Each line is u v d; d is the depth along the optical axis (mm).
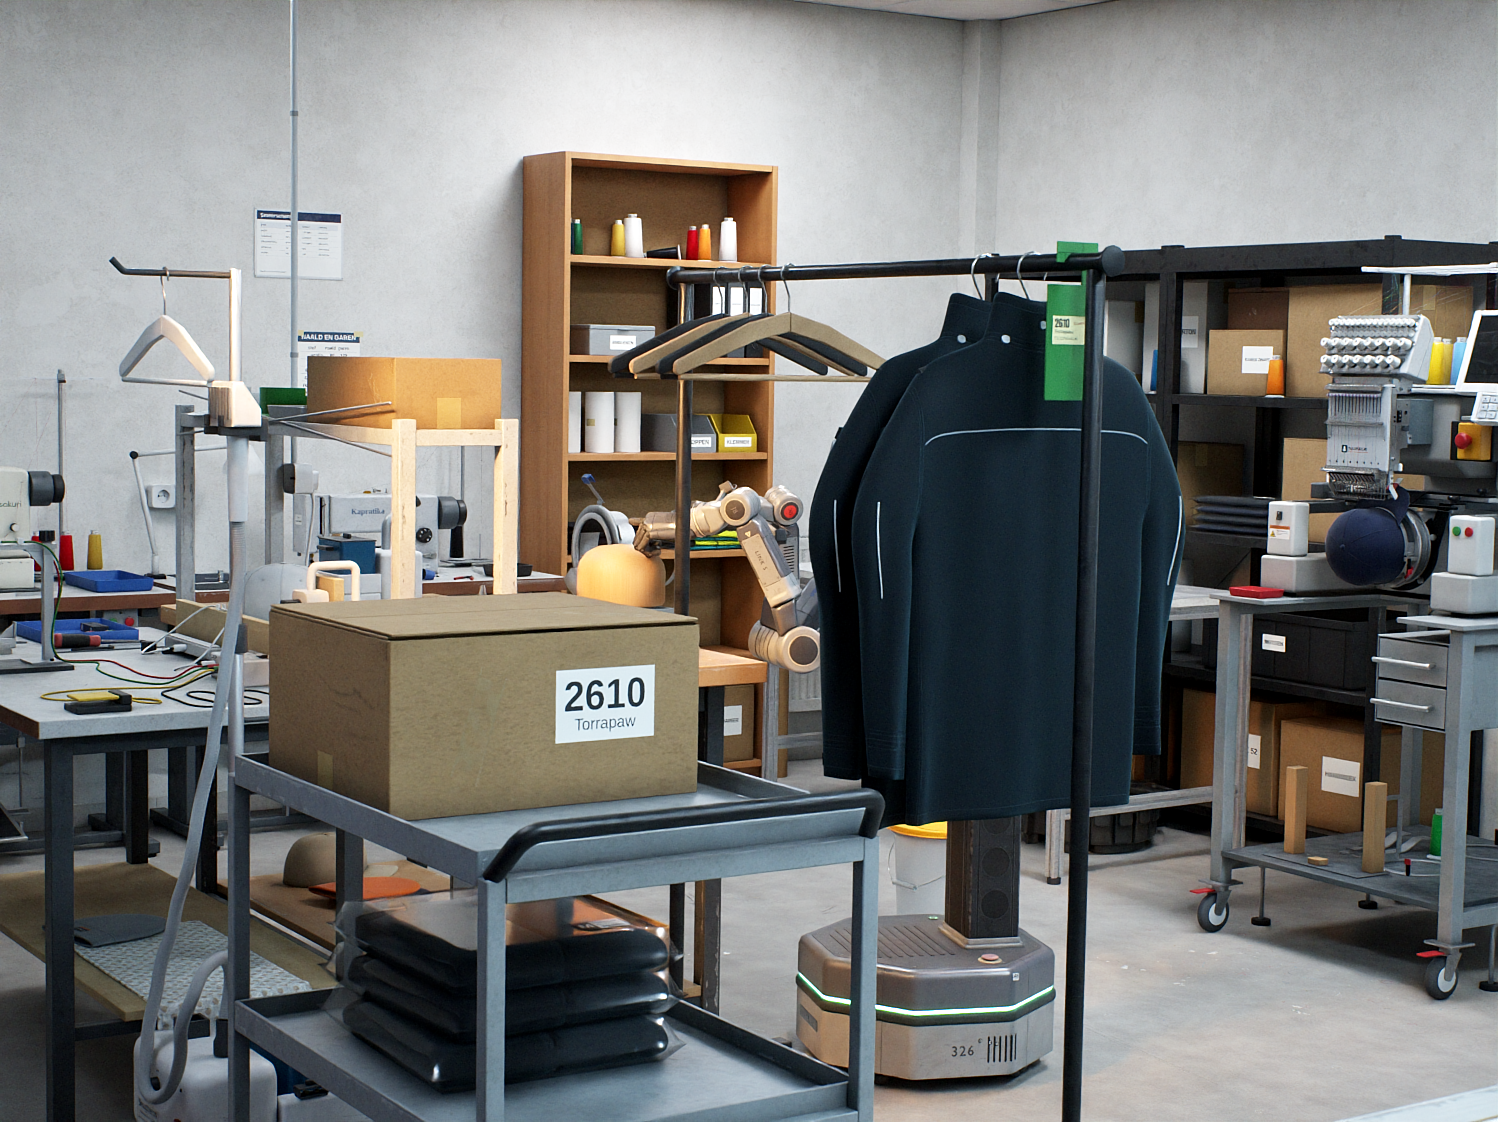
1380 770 6879
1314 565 6025
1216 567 7947
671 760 3235
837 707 3469
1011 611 3480
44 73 6994
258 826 7162
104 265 7136
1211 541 7275
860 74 8581
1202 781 7434
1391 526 5744
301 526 7204
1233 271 7758
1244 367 7249
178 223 7250
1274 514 6066
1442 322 6903
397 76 7602
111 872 5410
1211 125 7899
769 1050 3206
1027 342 3456
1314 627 6982
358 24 7515
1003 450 3446
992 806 3490
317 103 7462
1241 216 7798
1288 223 7626
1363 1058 5024
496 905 2696
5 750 7093
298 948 4747
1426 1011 5402
